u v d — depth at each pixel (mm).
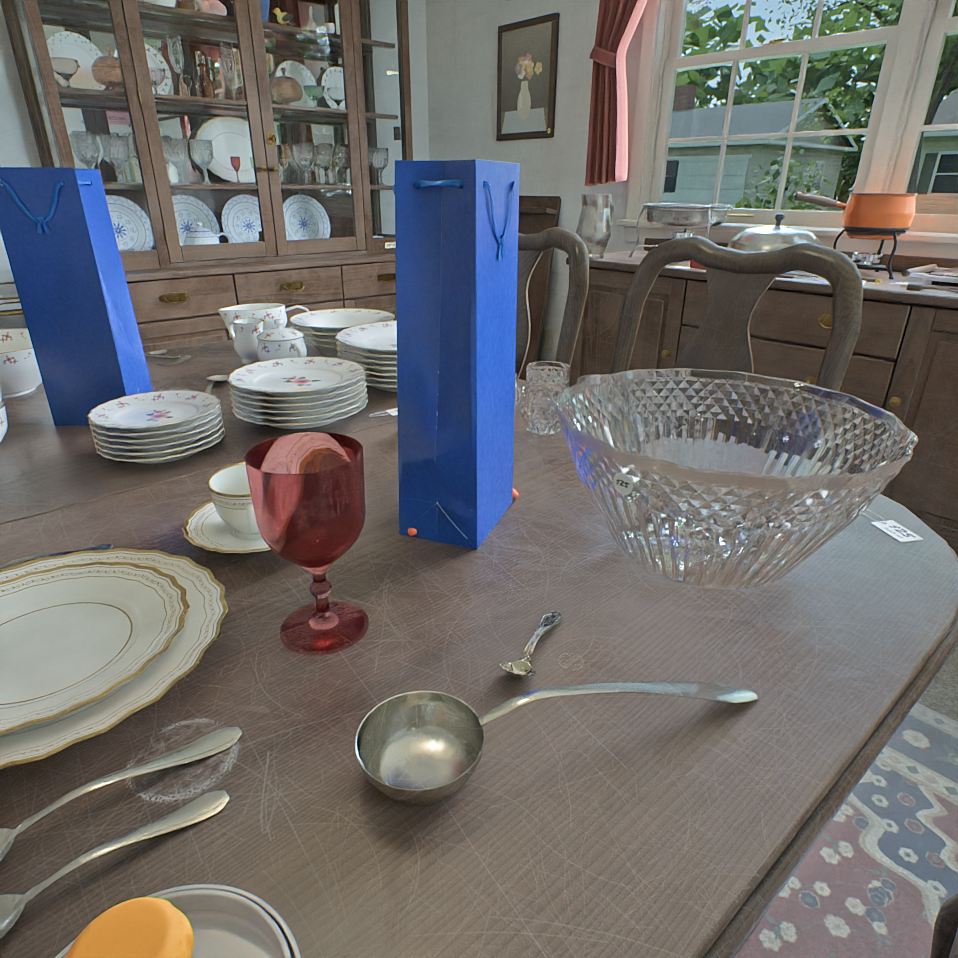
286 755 427
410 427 640
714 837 375
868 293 1724
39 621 532
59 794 399
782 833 377
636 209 2700
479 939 323
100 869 356
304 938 323
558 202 2970
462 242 557
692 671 503
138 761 422
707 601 588
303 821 383
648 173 2661
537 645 531
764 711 465
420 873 354
